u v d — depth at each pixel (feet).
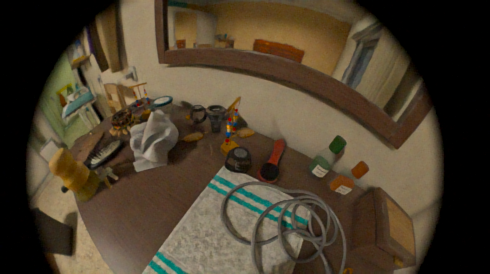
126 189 0.650
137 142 0.720
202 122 1.142
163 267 0.434
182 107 1.312
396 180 0.612
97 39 0.551
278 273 0.474
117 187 0.644
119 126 0.918
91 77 2.135
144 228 0.540
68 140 4.363
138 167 0.730
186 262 0.471
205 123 1.135
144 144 0.707
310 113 0.804
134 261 0.423
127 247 0.455
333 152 0.664
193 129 1.064
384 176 0.690
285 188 0.796
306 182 0.845
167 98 1.108
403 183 0.564
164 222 0.582
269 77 0.763
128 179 0.694
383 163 0.644
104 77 1.738
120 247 0.442
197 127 1.086
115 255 0.407
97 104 3.749
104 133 0.957
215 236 0.567
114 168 0.725
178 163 0.824
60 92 3.284
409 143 0.394
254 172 0.848
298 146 1.062
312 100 0.729
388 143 0.535
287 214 0.673
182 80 1.104
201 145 0.950
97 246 0.395
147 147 0.717
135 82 1.428
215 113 0.905
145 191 0.668
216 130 0.990
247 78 0.843
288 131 1.014
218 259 0.501
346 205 0.752
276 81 0.762
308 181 0.853
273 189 0.766
